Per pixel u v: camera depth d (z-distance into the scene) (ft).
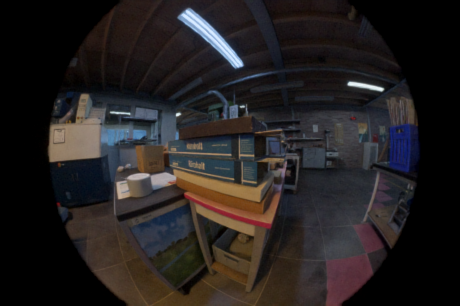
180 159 1.514
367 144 6.458
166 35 2.864
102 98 4.158
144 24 1.319
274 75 7.744
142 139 8.017
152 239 0.815
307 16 1.375
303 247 1.991
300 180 8.146
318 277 0.769
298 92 10.059
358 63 2.335
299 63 5.044
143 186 1.046
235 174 1.026
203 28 2.693
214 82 8.840
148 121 9.352
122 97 6.266
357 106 7.499
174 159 1.619
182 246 1.194
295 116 12.927
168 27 2.378
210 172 1.195
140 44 2.597
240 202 0.989
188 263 1.183
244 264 1.212
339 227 2.079
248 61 6.219
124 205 0.702
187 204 1.434
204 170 1.244
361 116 7.319
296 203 4.758
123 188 1.075
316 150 10.332
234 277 1.140
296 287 0.773
